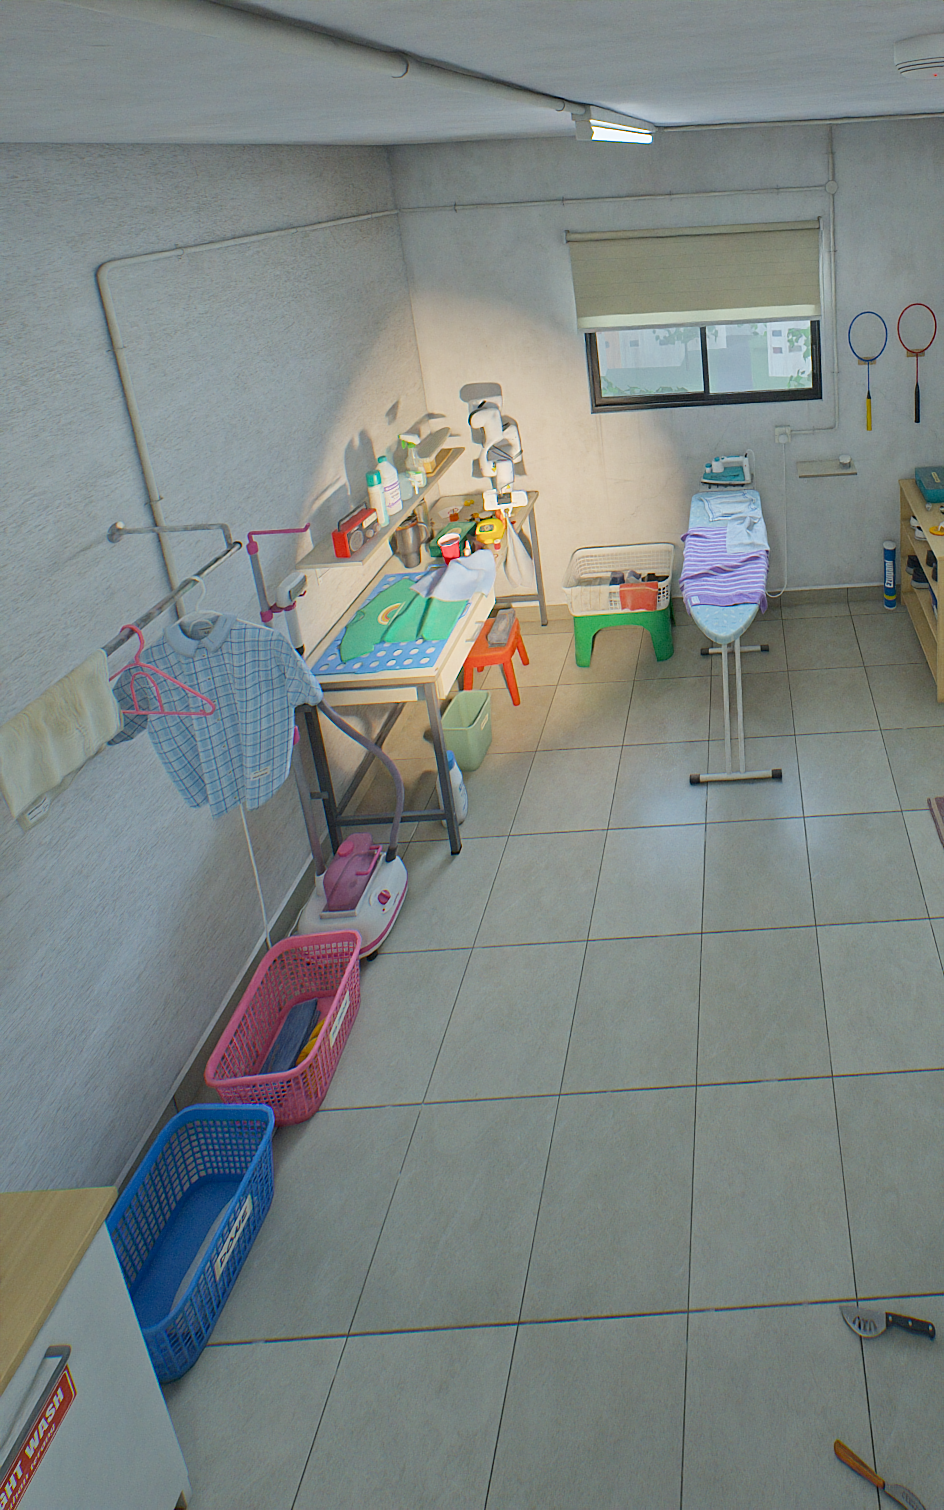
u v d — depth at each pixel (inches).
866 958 90.92
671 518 156.81
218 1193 72.89
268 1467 57.41
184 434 85.01
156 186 82.84
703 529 130.44
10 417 64.97
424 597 117.39
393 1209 71.24
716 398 152.69
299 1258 68.35
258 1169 73.40
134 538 77.35
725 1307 64.14
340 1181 73.40
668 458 153.91
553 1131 76.34
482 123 77.08
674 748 124.42
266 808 95.55
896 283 147.11
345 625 111.97
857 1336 62.20
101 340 74.64
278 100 40.57
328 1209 71.47
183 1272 67.76
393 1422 59.16
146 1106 75.10
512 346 148.08
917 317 148.69
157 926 77.62
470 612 113.86
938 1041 82.19
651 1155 74.10
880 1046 82.02
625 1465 56.67
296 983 91.51
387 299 135.93
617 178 141.54
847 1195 70.56
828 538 158.62
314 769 106.21
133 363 78.41
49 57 22.89
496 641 134.88
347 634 109.56
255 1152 75.91
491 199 141.84
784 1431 57.80
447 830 111.38
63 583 69.12
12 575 64.40
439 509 148.25
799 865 103.09
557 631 156.73
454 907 99.81
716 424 152.56
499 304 146.21
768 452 154.13
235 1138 73.04
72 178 72.34
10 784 51.94
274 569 99.71
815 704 132.52
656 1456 56.99
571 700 136.64
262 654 73.08
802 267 144.52
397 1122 77.70
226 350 92.69
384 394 132.86
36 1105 64.02
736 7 20.67
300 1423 59.35
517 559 134.06
